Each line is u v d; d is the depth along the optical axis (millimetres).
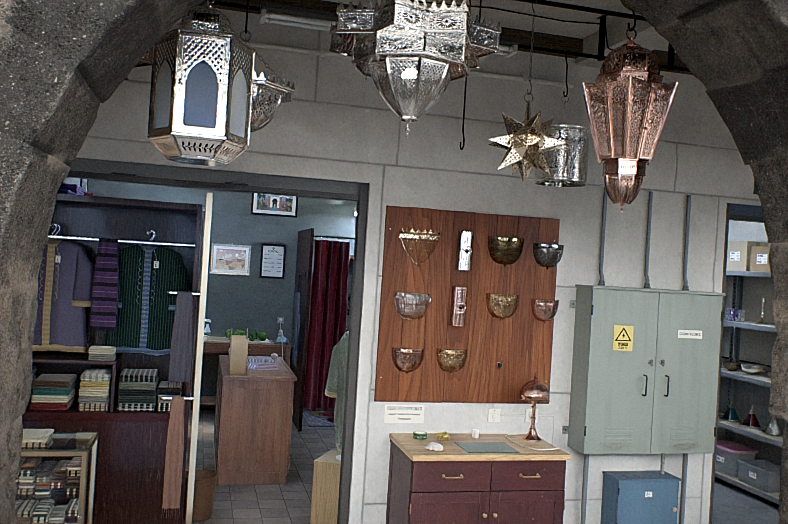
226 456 6085
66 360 4560
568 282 4683
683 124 4881
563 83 4633
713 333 4705
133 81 4042
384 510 4397
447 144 4483
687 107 4888
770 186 2694
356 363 4382
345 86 4329
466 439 4336
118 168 4086
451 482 3973
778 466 6745
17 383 1994
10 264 1805
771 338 7013
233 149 2442
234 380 6098
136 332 4785
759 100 2531
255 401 6144
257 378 6137
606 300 4520
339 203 9388
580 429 4538
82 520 3804
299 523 5310
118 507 4619
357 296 4382
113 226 4981
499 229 4542
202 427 8058
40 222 2034
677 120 4870
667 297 4623
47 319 4657
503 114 3331
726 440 7350
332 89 4310
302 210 9274
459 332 4482
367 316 4367
